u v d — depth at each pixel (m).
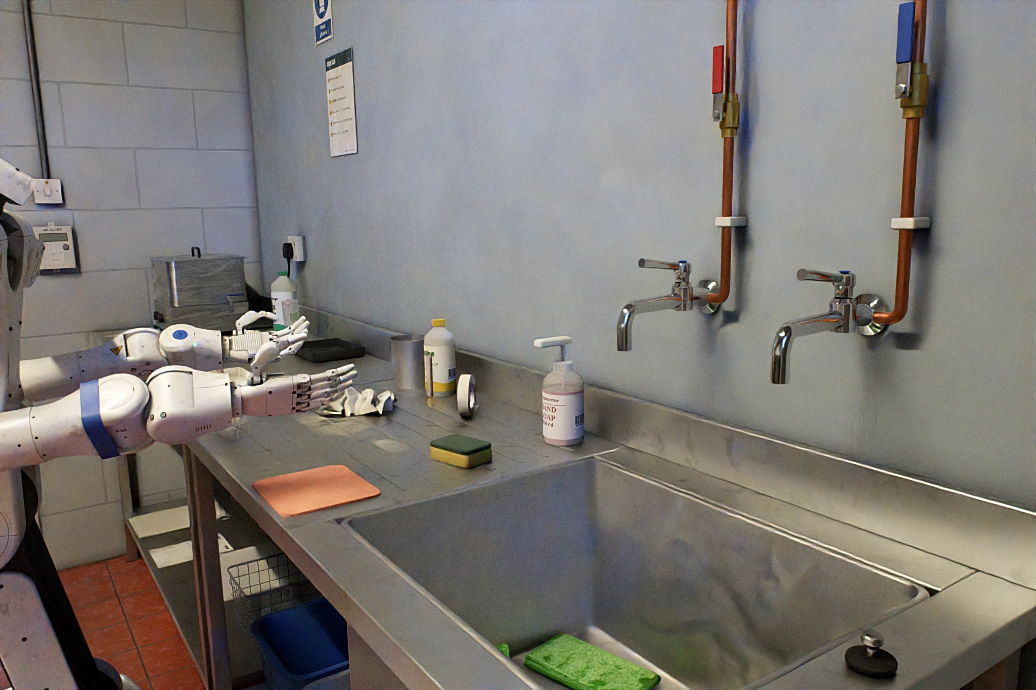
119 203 2.967
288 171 2.879
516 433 1.543
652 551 1.280
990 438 0.929
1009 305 0.895
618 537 1.349
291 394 1.201
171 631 2.563
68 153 2.853
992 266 0.905
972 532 0.939
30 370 1.483
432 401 1.747
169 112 3.021
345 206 2.472
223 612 1.824
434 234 2.009
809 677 0.736
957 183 0.927
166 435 1.131
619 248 1.433
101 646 2.482
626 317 1.164
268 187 3.095
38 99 2.764
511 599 1.325
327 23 2.419
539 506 1.333
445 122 1.899
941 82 0.929
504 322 1.782
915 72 0.913
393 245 2.216
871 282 1.032
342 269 2.552
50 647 1.317
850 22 1.015
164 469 3.183
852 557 0.987
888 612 0.851
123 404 1.096
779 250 1.146
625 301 1.435
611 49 1.391
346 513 1.155
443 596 1.248
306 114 2.663
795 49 1.086
